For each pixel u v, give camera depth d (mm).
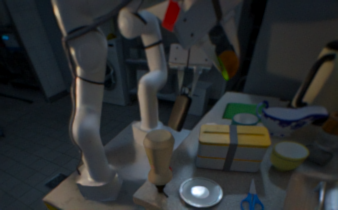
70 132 562
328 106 683
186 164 632
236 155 546
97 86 580
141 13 647
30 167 2284
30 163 2340
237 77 3142
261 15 3805
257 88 930
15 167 2312
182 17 384
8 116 3364
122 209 693
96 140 581
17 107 3611
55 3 362
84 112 585
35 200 1903
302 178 455
